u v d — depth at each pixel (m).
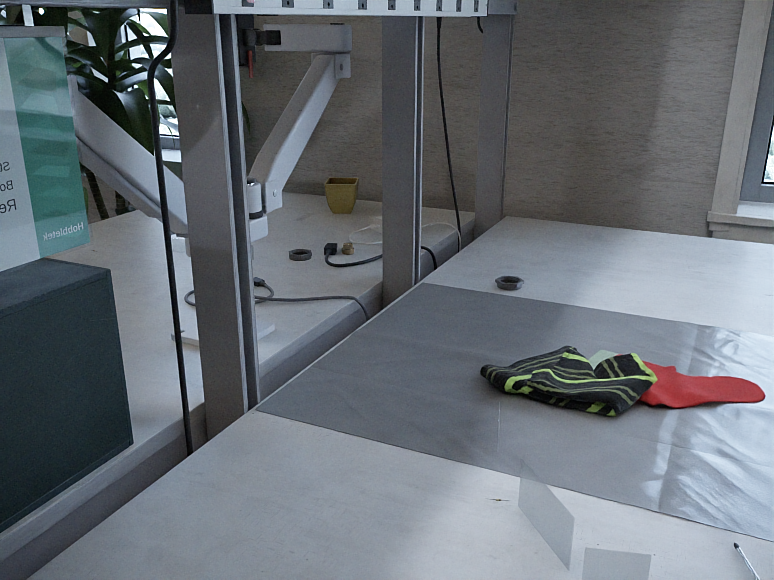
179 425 1.022
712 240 1.843
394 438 0.970
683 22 1.978
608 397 1.008
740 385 1.107
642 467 0.907
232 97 0.919
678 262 1.677
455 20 2.230
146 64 2.114
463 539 0.784
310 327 1.321
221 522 0.810
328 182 2.091
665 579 0.730
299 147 1.325
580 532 0.795
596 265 1.656
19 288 0.812
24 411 0.797
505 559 0.755
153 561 0.753
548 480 0.883
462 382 1.120
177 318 0.891
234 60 0.902
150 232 1.907
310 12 0.950
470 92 2.278
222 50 0.912
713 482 0.880
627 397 1.025
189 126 0.922
